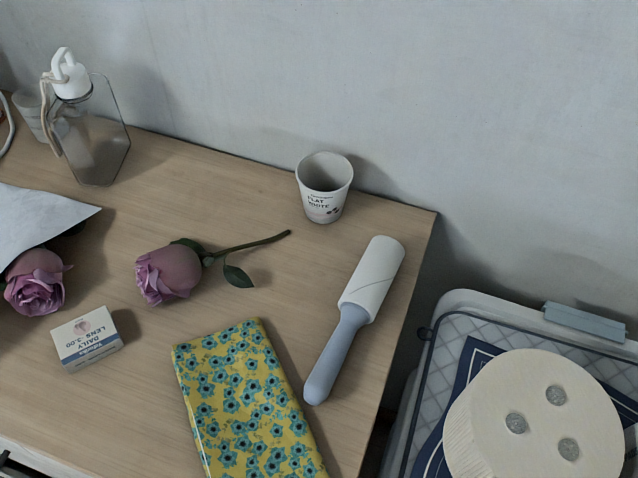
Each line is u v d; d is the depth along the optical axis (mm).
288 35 627
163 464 547
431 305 943
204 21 653
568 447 518
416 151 691
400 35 578
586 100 562
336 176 725
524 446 515
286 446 546
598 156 607
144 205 742
